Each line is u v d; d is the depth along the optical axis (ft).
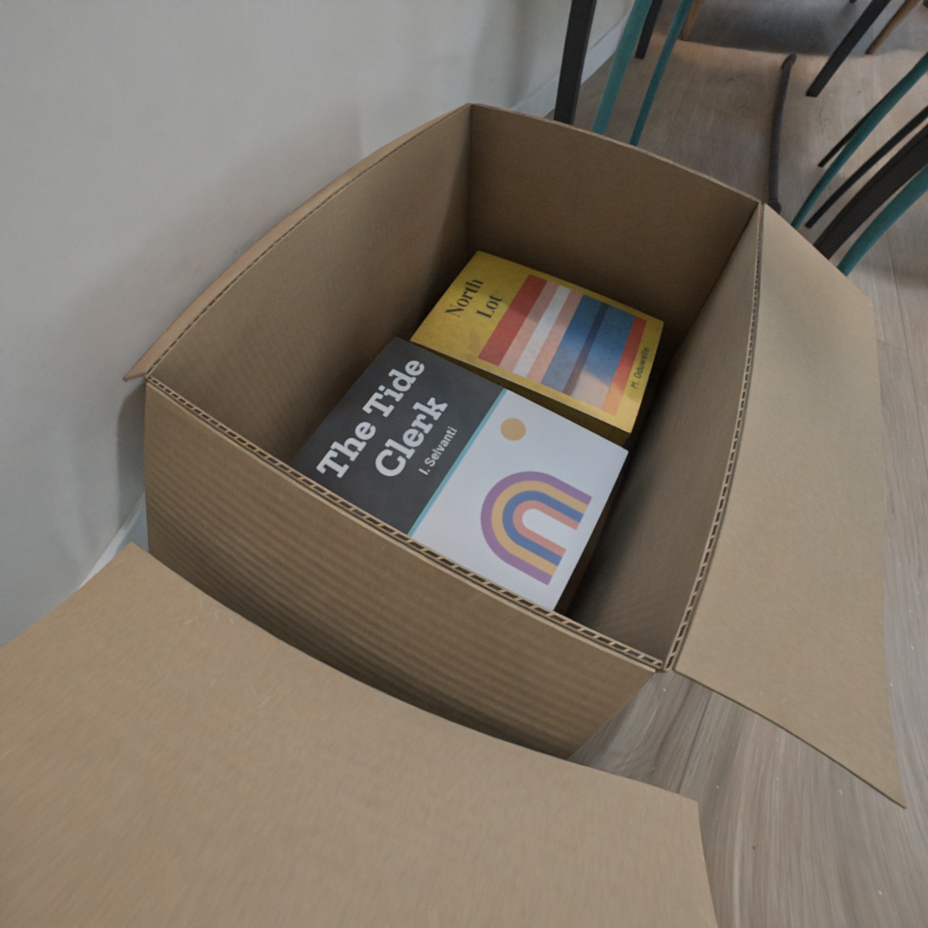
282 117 1.190
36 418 0.898
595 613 1.080
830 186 3.121
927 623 1.457
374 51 1.372
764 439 0.707
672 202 1.248
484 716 0.651
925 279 2.526
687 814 0.529
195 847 0.423
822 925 1.083
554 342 1.534
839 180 3.180
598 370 1.484
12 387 0.829
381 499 1.160
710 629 0.556
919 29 4.886
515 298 1.627
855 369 0.923
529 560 1.093
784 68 4.317
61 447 0.985
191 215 1.087
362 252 1.217
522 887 0.444
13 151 0.703
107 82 0.770
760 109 3.883
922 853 1.163
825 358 0.883
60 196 0.773
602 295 1.741
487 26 1.943
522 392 1.477
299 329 1.128
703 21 5.440
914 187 1.196
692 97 3.927
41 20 0.691
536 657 0.581
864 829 1.172
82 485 1.088
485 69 2.157
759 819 1.168
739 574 0.599
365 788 0.507
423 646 0.646
